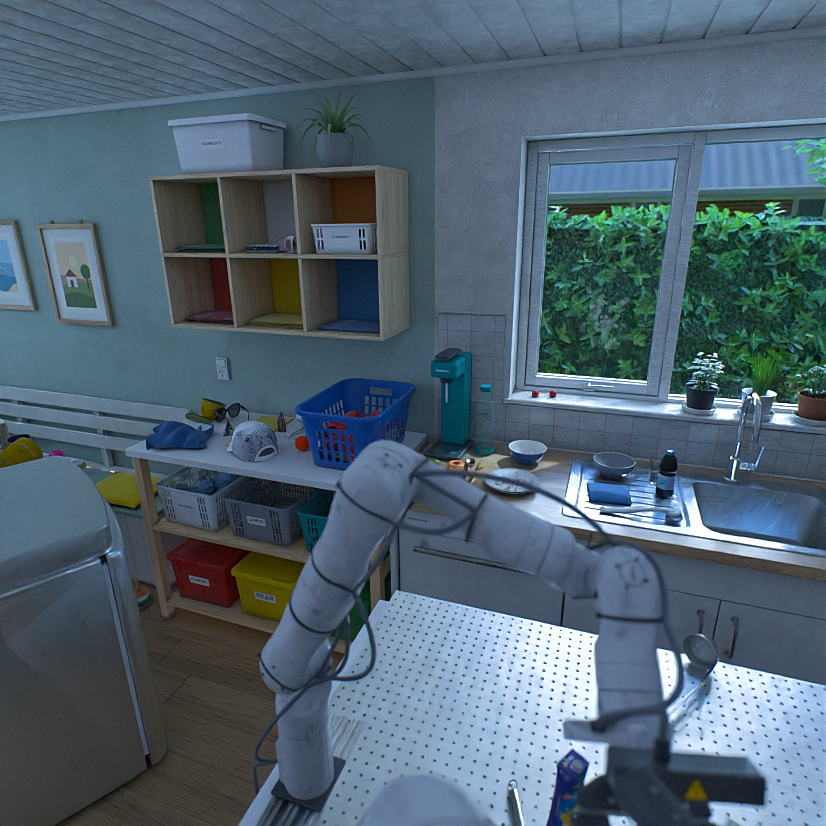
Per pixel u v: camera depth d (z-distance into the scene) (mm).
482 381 2333
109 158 2650
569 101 1917
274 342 2646
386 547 697
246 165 2123
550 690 1250
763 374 1990
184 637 2560
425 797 293
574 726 571
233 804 1824
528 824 975
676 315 2134
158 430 2427
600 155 2071
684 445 2128
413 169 2171
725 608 1680
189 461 2261
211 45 1716
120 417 3170
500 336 2247
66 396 3185
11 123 2790
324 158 2045
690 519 1762
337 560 738
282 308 2559
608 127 1900
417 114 2103
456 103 2044
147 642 2532
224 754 1995
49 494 1832
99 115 2595
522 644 1385
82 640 1652
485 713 1194
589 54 1839
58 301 3041
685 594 1711
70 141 2698
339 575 750
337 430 2066
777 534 1966
